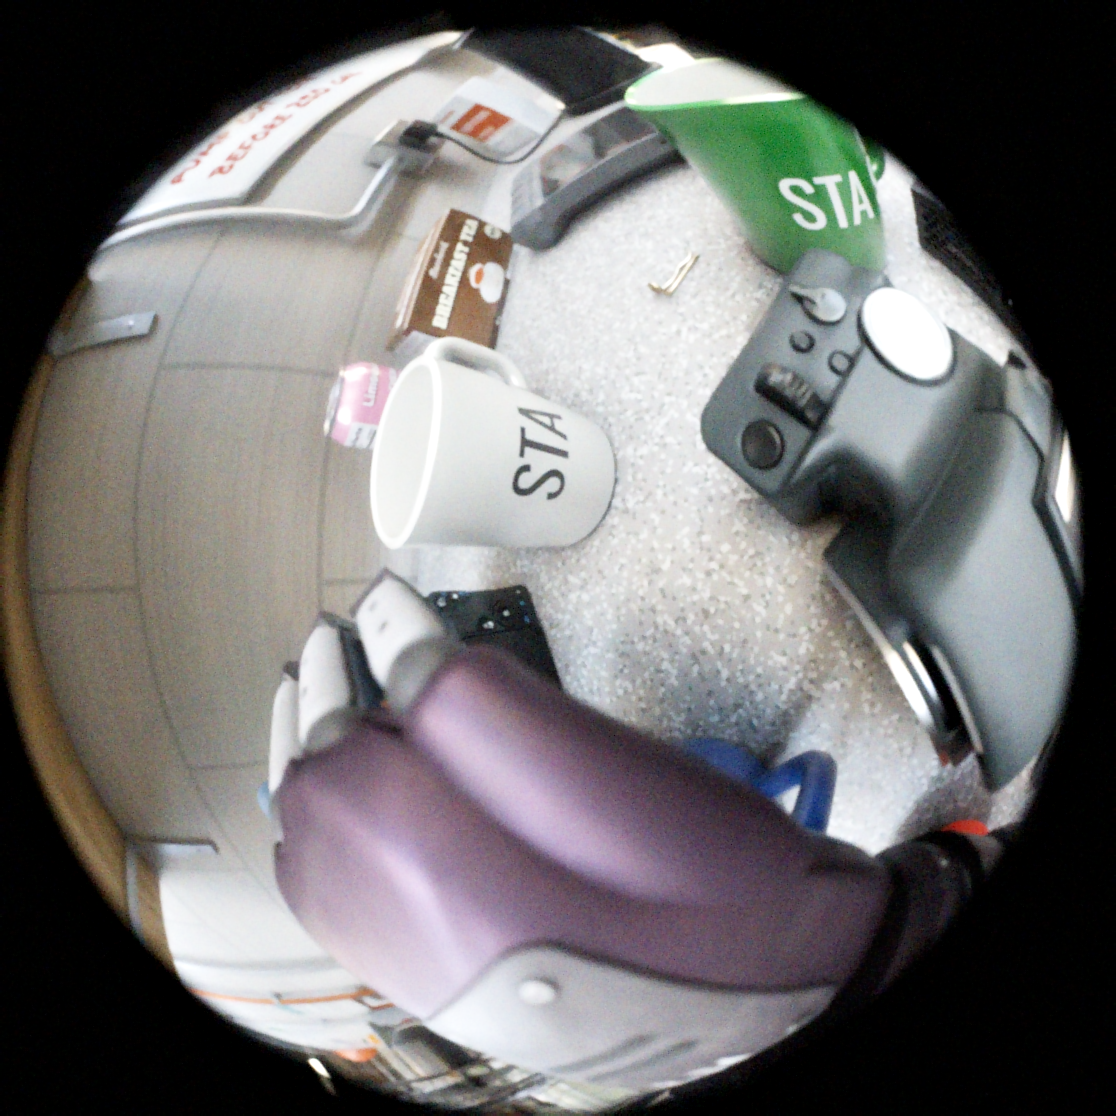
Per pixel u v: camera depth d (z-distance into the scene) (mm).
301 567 272
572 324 177
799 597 100
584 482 144
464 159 225
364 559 315
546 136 170
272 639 259
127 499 133
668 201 109
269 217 116
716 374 117
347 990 276
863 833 61
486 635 177
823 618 92
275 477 240
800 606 99
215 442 191
